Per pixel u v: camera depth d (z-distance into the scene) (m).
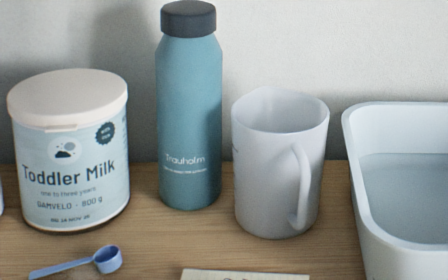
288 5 0.901
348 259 0.754
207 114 0.787
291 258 0.749
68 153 0.727
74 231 0.761
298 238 0.784
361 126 0.884
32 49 0.875
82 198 0.751
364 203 0.668
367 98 0.965
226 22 0.898
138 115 0.927
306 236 0.789
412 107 0.895
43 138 0.717
